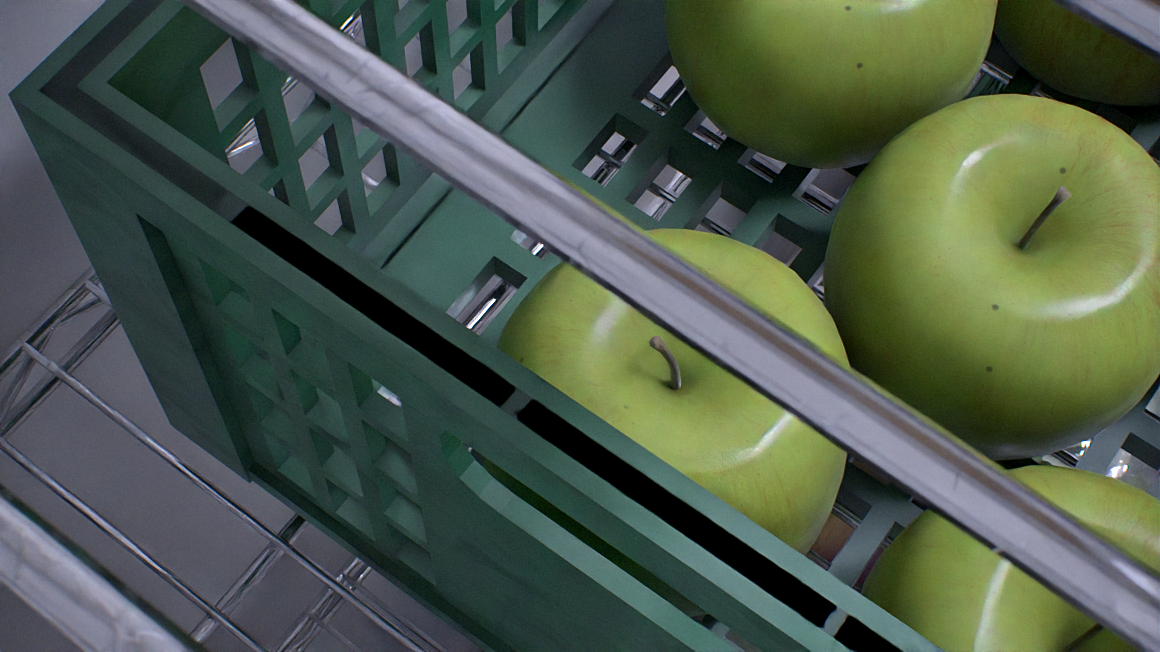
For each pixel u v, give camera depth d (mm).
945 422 442
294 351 372
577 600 374
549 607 393
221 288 374
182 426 474
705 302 74
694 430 405
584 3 543
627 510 302
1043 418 431
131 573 738
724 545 300
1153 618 68
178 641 68
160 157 332
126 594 69
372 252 504
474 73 511
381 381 328
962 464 71
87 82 339
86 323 588
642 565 314
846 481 475
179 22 349
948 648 384
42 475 484
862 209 446
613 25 540
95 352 604
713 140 536
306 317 327
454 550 408
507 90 529
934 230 429
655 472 305
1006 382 423
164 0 348
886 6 458
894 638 293
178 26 350
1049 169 440
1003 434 438
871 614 295
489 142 77
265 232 325
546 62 533
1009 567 391
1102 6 82
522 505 361
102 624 67
